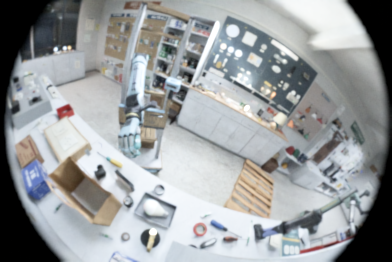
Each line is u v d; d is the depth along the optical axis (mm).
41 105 294
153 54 2121
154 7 546
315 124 1766
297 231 360
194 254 129
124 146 329
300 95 1633
